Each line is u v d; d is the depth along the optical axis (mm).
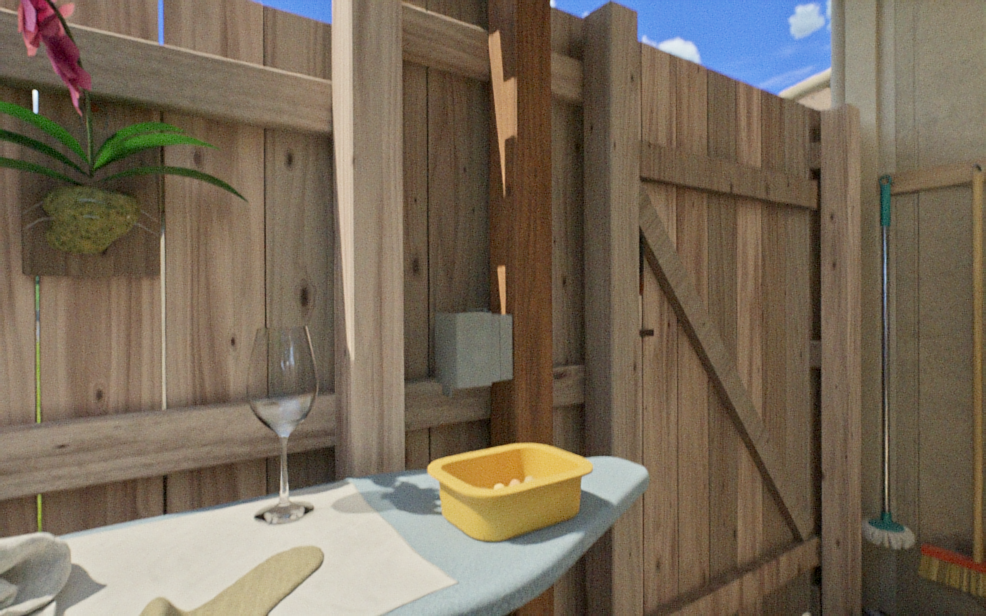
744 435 1588
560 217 1209
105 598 470
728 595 1511
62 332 715
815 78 3168
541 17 1013
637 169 1167
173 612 417
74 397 722
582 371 1195
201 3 807
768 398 1699
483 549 558
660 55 1403
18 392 690
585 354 1192
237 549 560
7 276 684
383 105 837
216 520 634
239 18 836
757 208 1663
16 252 689
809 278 1846
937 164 1782
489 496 552
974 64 1702
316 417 866
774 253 1718
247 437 808
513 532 579
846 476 1749
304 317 892
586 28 1181
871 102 1924
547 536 588
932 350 1797
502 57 1010
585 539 601
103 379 740
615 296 1129
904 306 1861
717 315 1545
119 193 699
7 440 656
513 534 579
